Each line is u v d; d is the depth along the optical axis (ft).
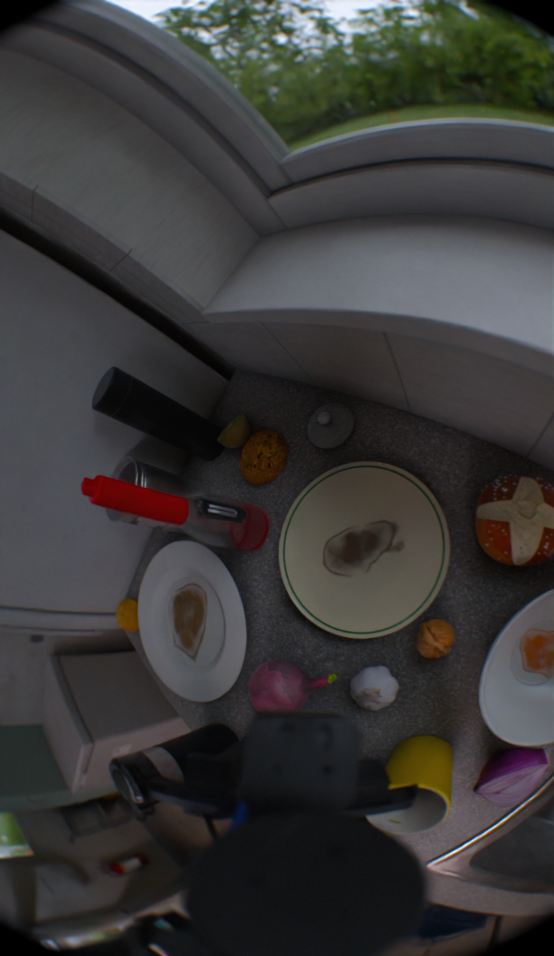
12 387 0.873
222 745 0.908
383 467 0.985
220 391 1.739
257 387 1.569
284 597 1.123
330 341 0.854
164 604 1.491
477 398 0.658
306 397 1.351
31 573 1.206
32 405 0.978
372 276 0.615
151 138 0.488
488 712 0.445
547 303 0.333
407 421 1.035
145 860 2.160
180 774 0.673
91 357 1.104
